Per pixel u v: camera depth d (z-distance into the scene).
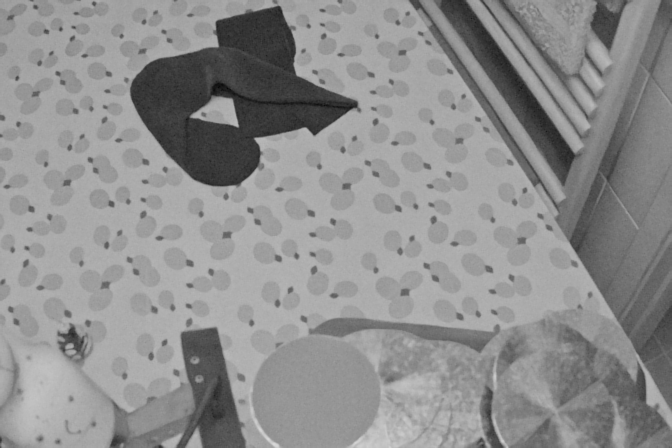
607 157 1.349
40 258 1.065
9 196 1.103
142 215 1.088
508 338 0.784
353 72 1.177
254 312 1.032
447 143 1.128
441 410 0.754
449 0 1.646
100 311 1.034
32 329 1.024
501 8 1.260
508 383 0.761
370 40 1.201
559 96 1.197
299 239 1.072
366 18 1.218
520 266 1.054
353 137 1.133
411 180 1.105
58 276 1.054
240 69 1.157
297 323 1.026
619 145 1.303
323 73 1.177
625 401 0.771
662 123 1.176
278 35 1.197
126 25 1.219
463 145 1.127
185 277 1.052
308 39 1.202
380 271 1.053
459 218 1.082
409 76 1.174
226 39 1.191
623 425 0.761
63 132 1.143
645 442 0.757
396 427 0.746
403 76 1.174
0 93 1.173
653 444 0.758
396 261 1.058
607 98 1.106
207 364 0.755
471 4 1.325
